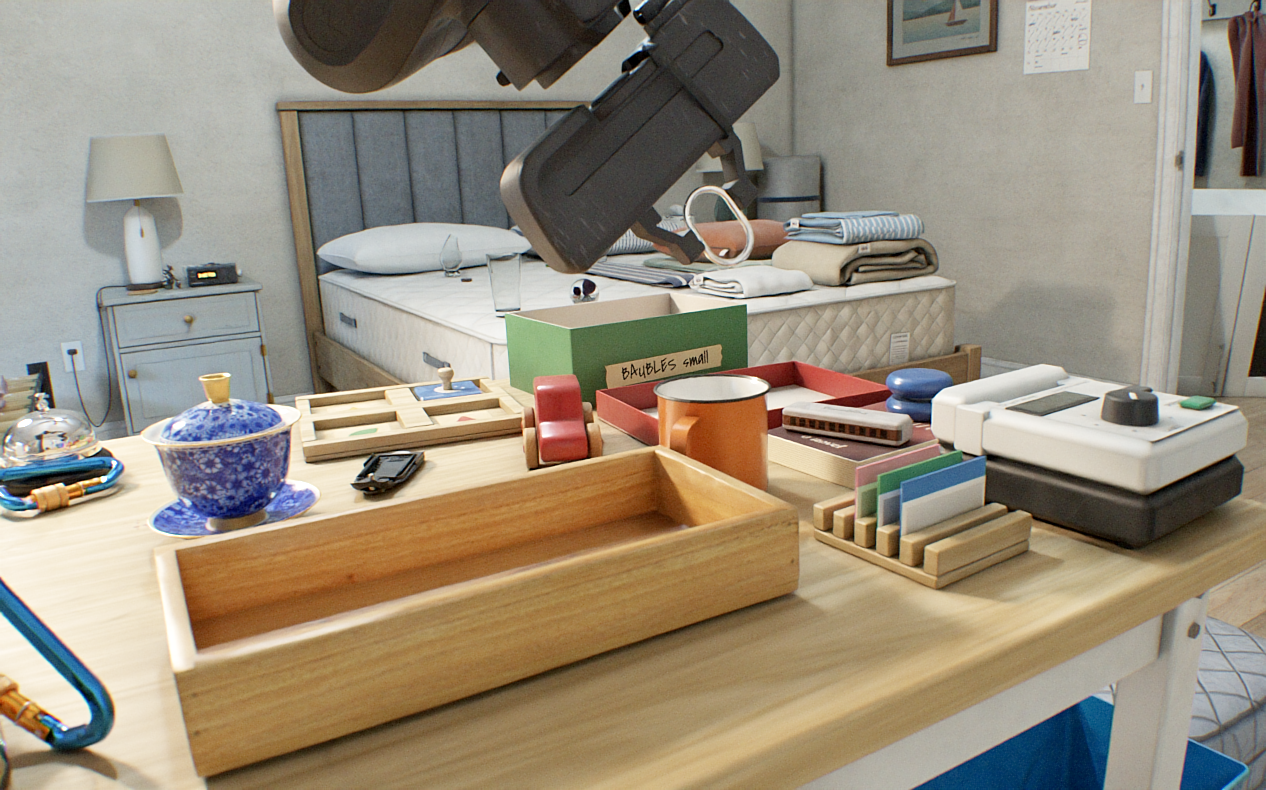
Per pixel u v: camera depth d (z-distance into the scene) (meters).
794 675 0.440
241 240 3.697
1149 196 3.365
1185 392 3.781
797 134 4.960
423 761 0.386
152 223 3.332
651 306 1.144
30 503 0.686
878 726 0.418
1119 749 0.668
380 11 0.521
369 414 0.894
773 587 0.508
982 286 4.083
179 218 3.565
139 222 3.291
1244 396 3.736
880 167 4.488
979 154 3.985
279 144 3.702
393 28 0.528
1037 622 0.480
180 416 0.608
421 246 3.478
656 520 0.610
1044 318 3.840
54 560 0.604
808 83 4.825
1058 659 0.483
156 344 3.230
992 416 0.619
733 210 0.615
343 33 0.532
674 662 0.455
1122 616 0.509
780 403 0.925
